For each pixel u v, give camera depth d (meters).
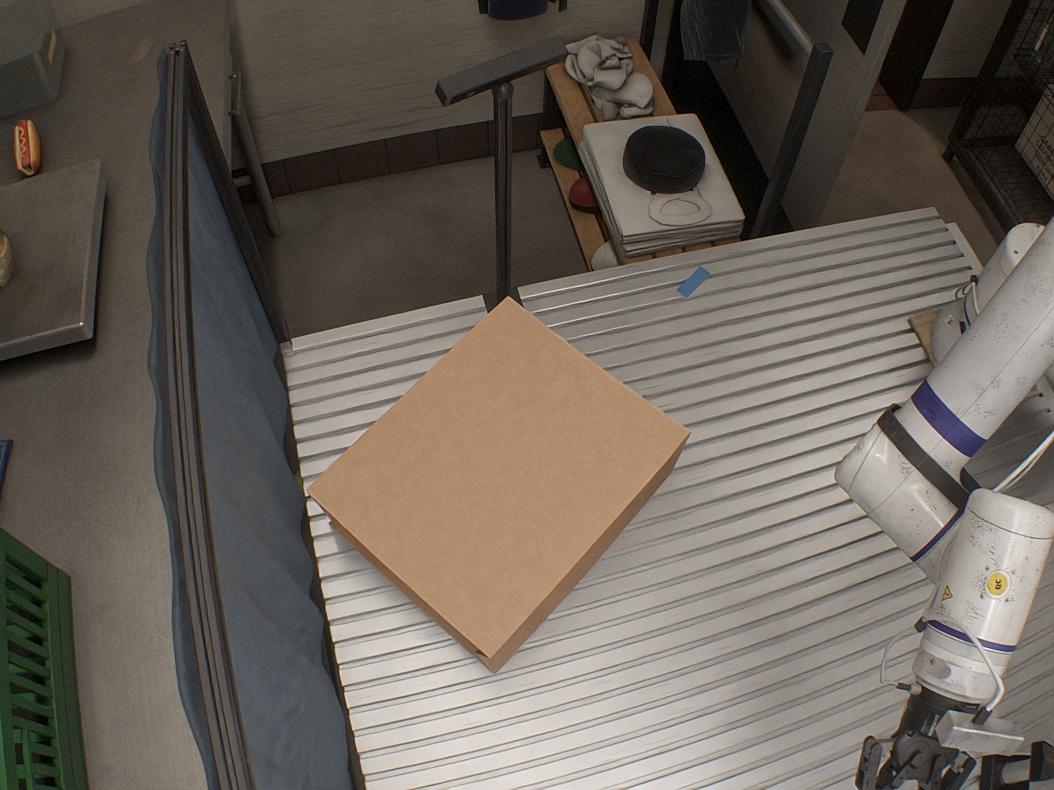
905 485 0.821
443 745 1.061
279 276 2.377
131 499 1.099
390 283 2.364
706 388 1.337
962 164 2.578
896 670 1.104
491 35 2.192
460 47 2.205
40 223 1.265
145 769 0.914
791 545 1.218
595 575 1.185
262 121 2.251
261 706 0.699
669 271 1.466
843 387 1.340
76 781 0.864
